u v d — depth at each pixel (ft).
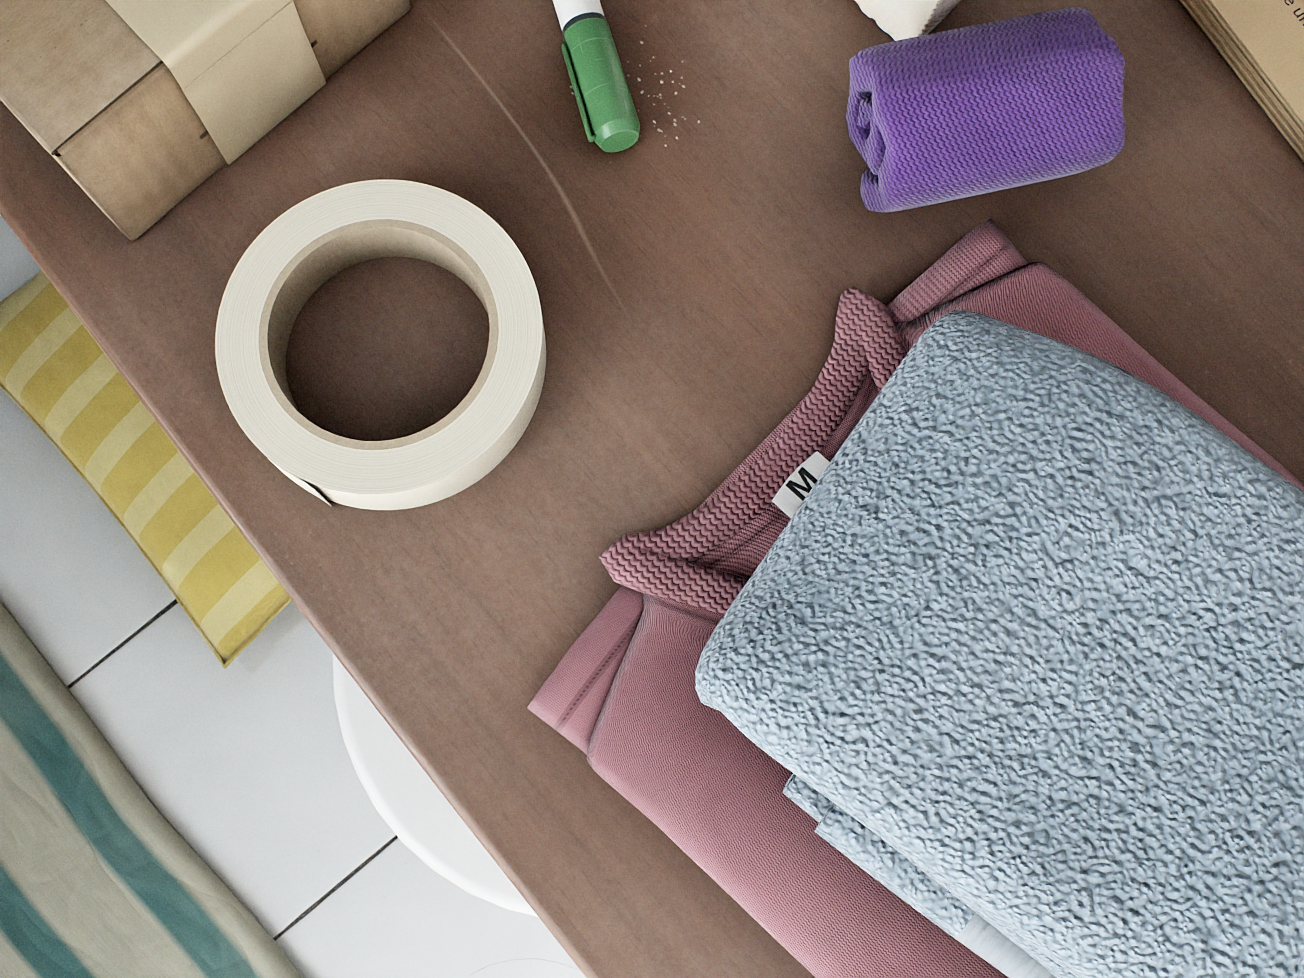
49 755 3.700
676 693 1.353
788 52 1.569
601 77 1.494
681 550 1.400
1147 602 1.190
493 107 1.549
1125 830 1.137
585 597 1.416
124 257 1.502
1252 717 1.156
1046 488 1.214
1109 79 1.373
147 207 1.470
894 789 1.152
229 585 3.609
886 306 1.470
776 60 1.566
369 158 1.533
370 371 1.473
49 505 3.893
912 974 1.278
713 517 1.412
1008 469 1.227
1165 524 1.205
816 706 1.181
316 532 1.430
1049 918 1.123
